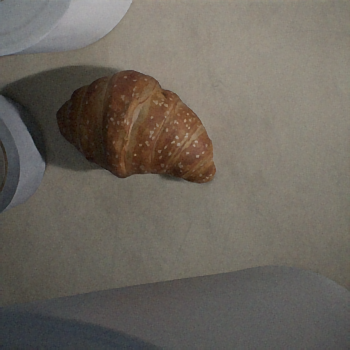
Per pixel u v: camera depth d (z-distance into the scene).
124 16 0.512
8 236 0.593
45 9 0.418
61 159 0.558
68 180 0.560
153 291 0.074
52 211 0.572
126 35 0.514
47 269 0.586
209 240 0.525
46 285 0.590
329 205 0.486
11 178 0.526
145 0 0.503
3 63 0.558
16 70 0.555
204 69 0.498
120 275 0.561
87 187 0.554
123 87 0.478
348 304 0.154
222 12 0.484
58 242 0.576
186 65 0.502
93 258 0.567
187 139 0.482
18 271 0.598
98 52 0.526
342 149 0.474
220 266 0.527
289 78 0.477
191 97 0.506
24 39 0.428
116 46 0.519
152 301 0.064
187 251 0.534
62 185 0.563
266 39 0.477
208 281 0.098
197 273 0.535
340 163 0.477
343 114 0.469
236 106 0.495
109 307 0.055
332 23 0.459
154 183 0.532
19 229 0.588
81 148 0.504
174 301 0.067
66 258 0.576
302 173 0.488
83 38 0.488
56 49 0.487
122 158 0.485
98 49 0.525
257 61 0.483
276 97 0.483
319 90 0.471
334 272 0.495
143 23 0.507
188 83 0.505
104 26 0.494
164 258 0.543
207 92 0.501
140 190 0.538
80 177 0.555
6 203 0.533
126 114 0.471
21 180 0.528
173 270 0.542
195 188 0.520
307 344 0.072
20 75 0.555
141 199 0.539
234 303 0.077
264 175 0.498
